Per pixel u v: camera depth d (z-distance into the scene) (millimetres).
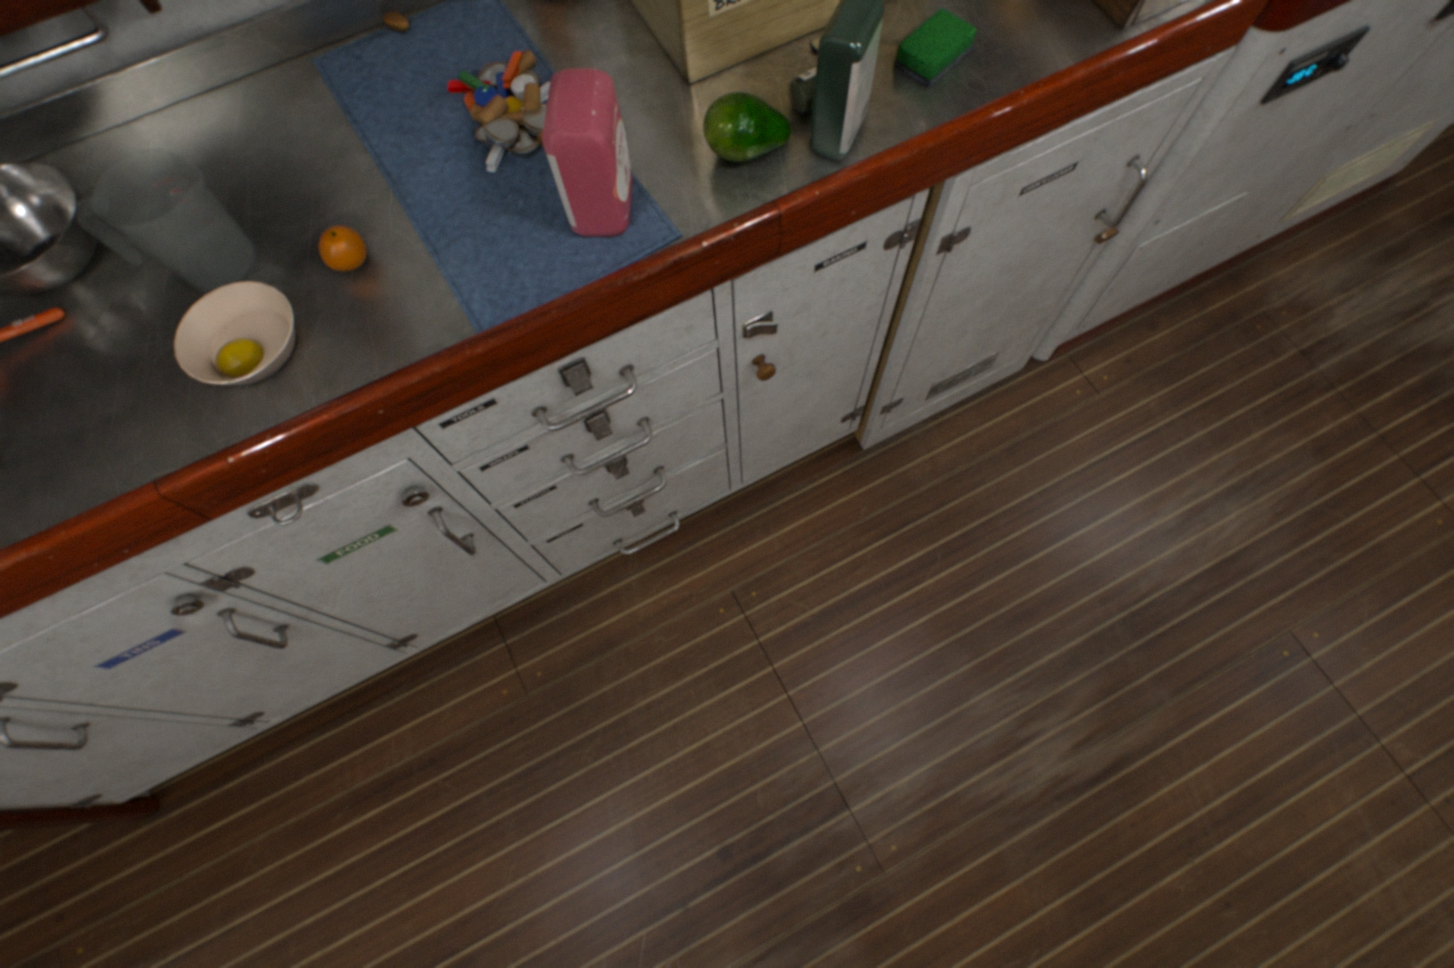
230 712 1359
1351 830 1469
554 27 1024
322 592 1139
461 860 1511
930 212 1059
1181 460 1753
